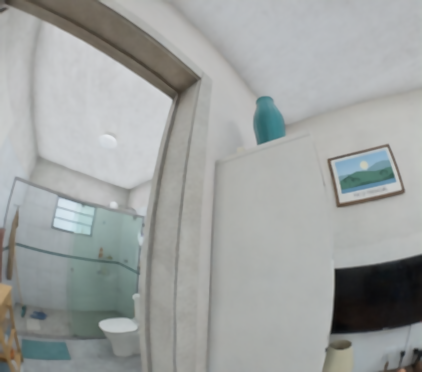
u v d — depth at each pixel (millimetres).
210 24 631
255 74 935
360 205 840
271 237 340
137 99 1133
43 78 702
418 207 558
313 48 683
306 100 1082
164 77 528
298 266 284
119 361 1006
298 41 666
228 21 611
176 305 295
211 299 376
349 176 923
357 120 966
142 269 397
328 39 599
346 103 1015
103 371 747
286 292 278
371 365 357
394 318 400
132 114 1287
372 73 691
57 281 1694
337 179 975
